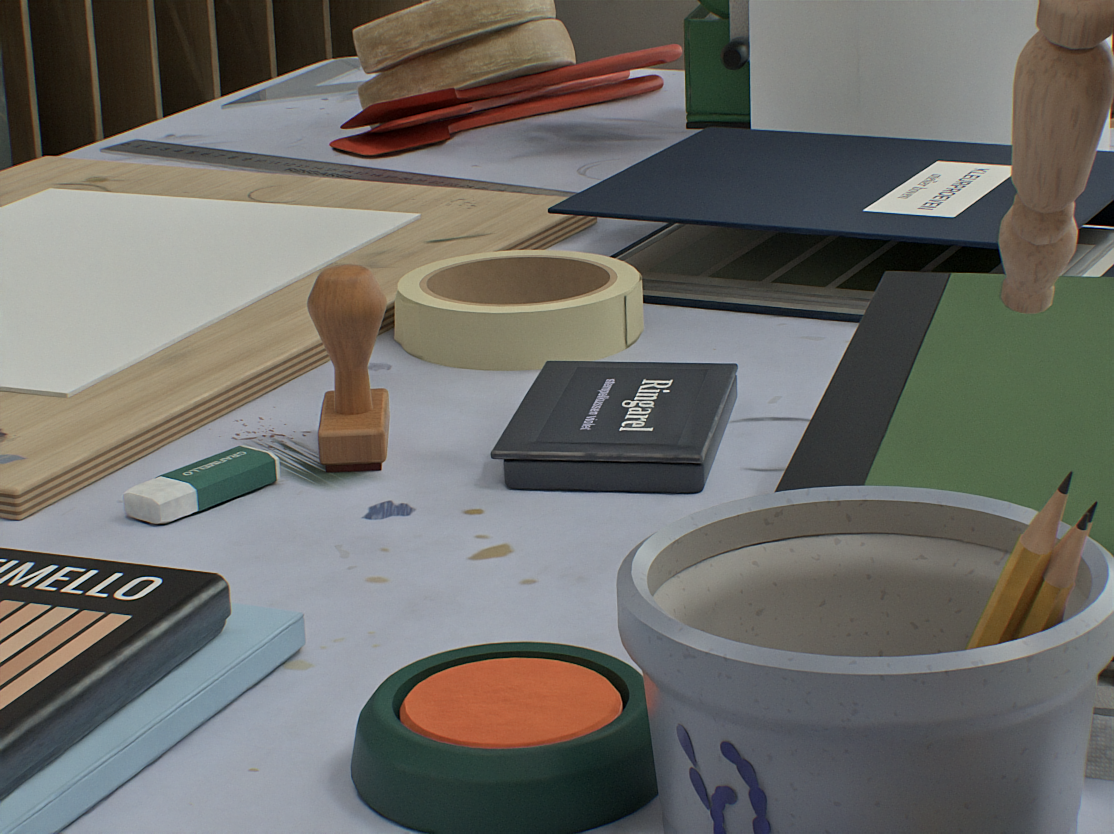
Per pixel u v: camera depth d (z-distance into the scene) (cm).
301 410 102.7
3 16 320.7
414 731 69.6
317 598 84.0
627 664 72.5
